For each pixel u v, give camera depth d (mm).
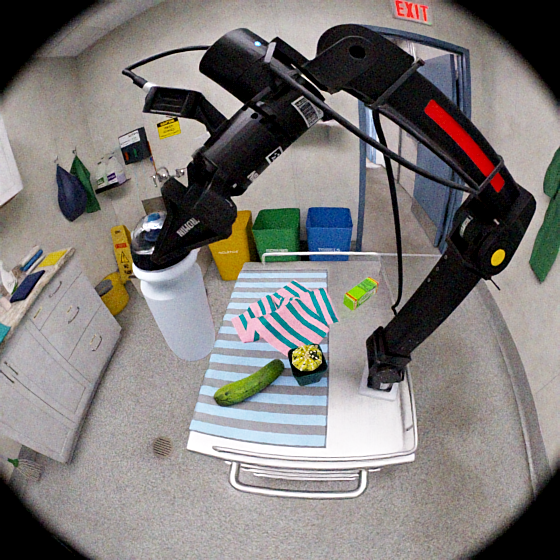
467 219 227
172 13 827
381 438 384
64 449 843
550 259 697
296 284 743
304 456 352
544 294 794
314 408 459
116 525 630
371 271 752
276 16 909
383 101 138
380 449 367
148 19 828
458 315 1547
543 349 752
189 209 151
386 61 112
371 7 728
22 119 728
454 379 1189
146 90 137
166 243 196
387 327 377
